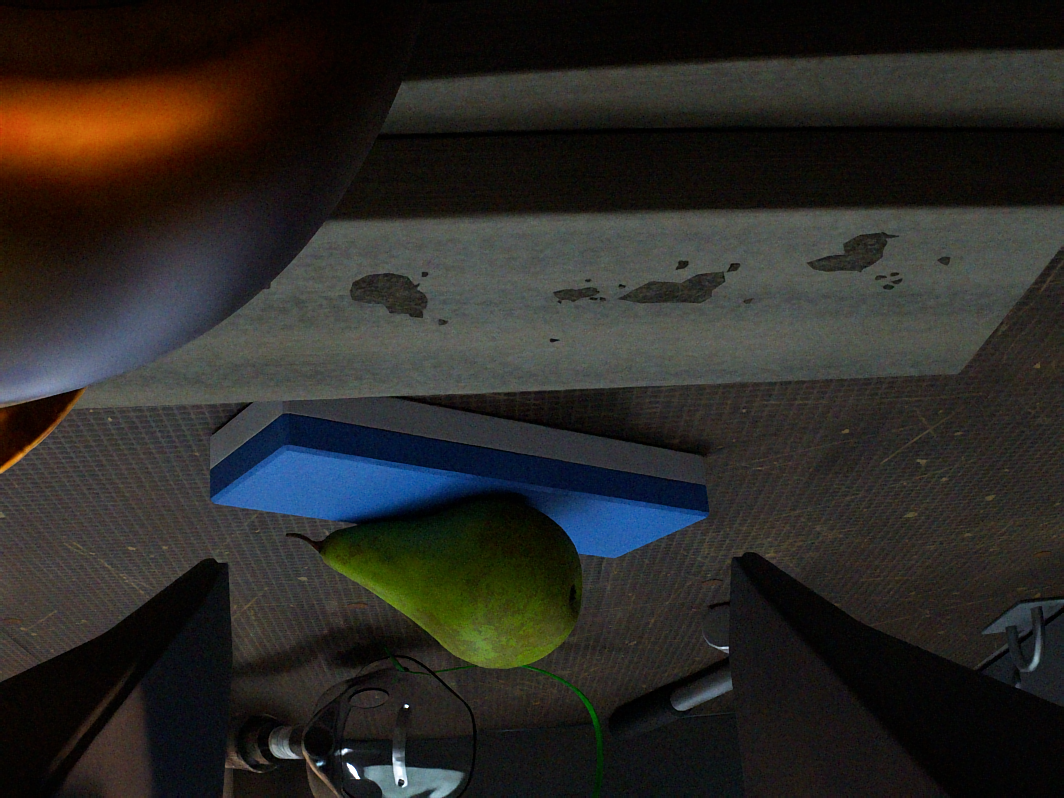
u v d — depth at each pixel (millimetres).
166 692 128
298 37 154
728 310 362
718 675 939
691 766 1112
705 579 759
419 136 321
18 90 133
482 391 397
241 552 663
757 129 328
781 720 138
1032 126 332
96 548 646
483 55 305
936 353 395
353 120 166
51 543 636
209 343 358
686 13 308
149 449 540
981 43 304
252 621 776
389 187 314
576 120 320
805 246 333
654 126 324
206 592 146
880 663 122
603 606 794
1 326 148
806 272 345
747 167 321
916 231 329
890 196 321
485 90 307
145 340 166
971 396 549
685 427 557
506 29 307
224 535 639
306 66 155
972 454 611
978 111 325
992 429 584
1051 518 710
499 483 522
